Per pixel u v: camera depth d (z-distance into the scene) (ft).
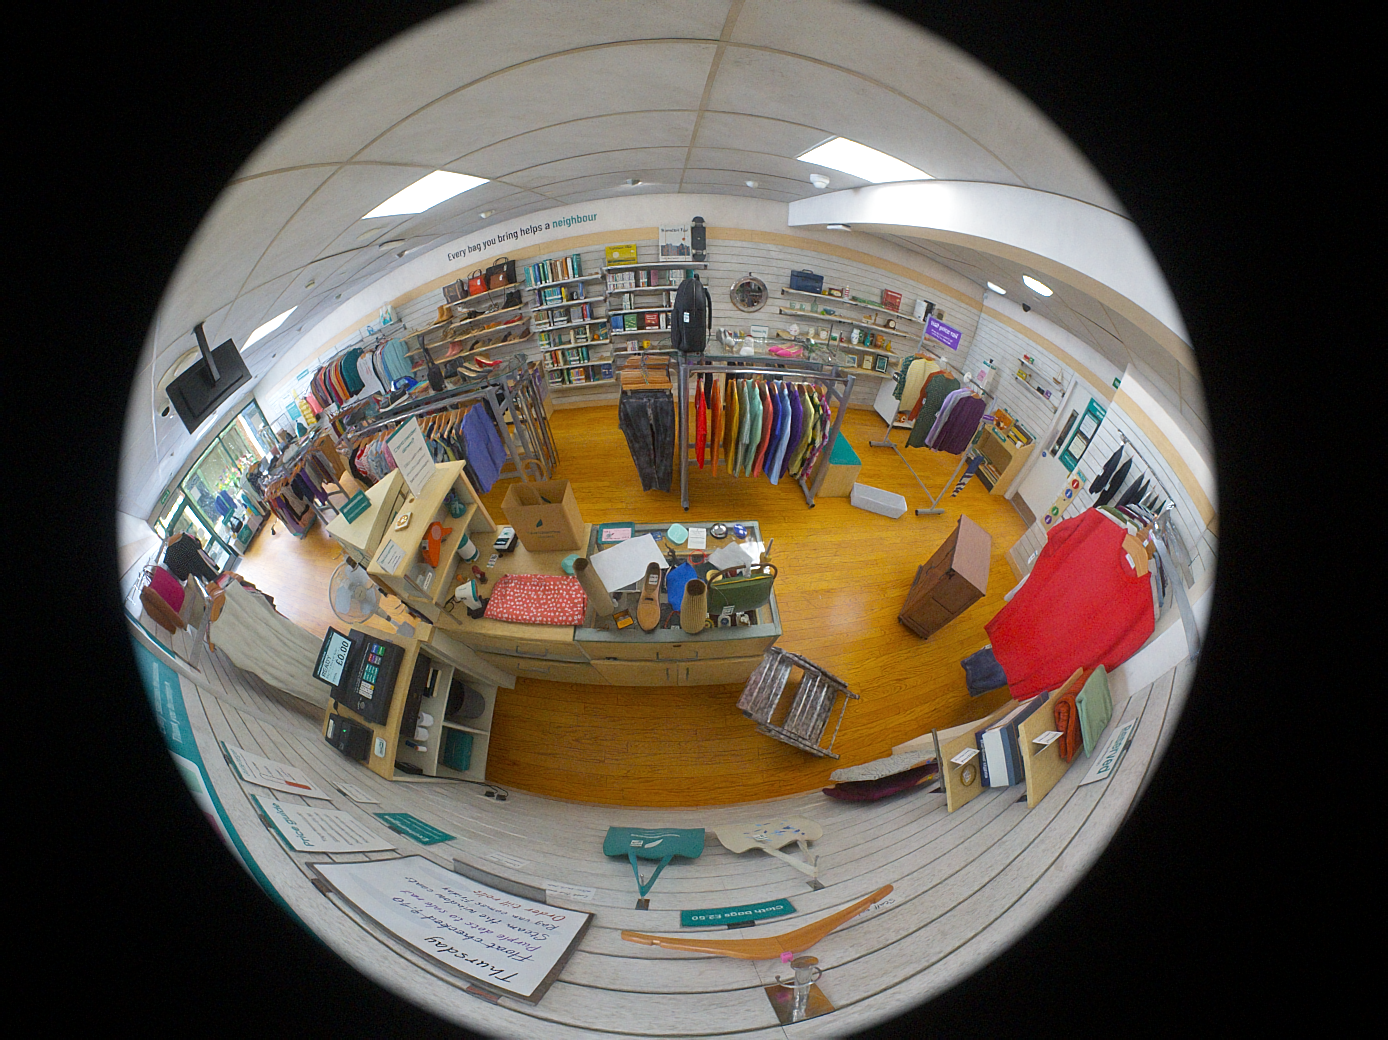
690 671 4.522
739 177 4.742
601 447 11.330
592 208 7.224
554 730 5.073
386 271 6.645
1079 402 3.996
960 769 1.332
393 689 2.779
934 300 8.411
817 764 4.355
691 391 13.168
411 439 3.011
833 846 1.475
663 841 2.025
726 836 2.089
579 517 4.500
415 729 2.795
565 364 11.493
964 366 10.338
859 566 7.421
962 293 7.615
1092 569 0.950
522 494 4.207
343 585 3.923
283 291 1.807
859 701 5.099
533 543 4.328
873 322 9.958
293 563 7.581
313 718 2.352
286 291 1.930
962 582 4.337
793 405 6.338
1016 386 7.232
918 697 4.833
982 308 7.715
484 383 7.390
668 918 0.776
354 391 9.594
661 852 1.758
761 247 8.322
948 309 8.498
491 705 5.024
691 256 8.770
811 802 3.208
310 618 5.983
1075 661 0.942
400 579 2.982
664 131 2.318
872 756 4.213
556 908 0.736
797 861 1.206
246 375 1.501
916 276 7.830
